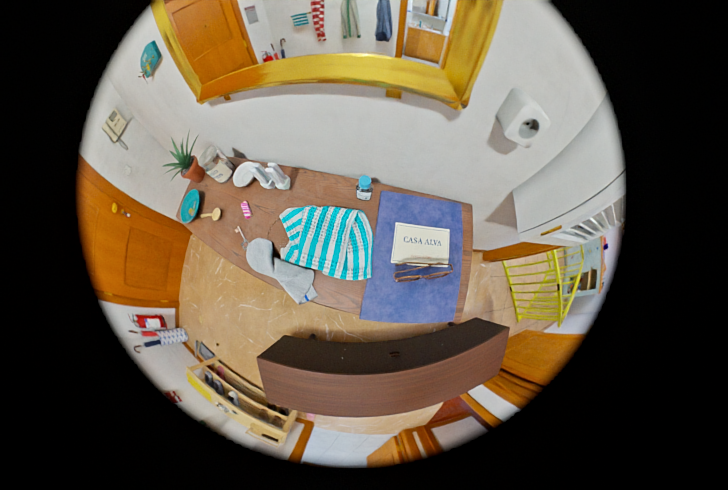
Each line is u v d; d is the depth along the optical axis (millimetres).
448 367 329
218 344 642
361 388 327
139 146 408
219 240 352
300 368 389
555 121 84
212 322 755
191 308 770
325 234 345
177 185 925
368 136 294
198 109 281
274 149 415
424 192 428
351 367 433
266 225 372
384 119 247
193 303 804
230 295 911
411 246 318
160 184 715
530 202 204
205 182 445
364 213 370
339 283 311
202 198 415
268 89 226
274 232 364
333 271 306
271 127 327
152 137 529
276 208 391
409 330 802
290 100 247
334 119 274
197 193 404
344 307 287
